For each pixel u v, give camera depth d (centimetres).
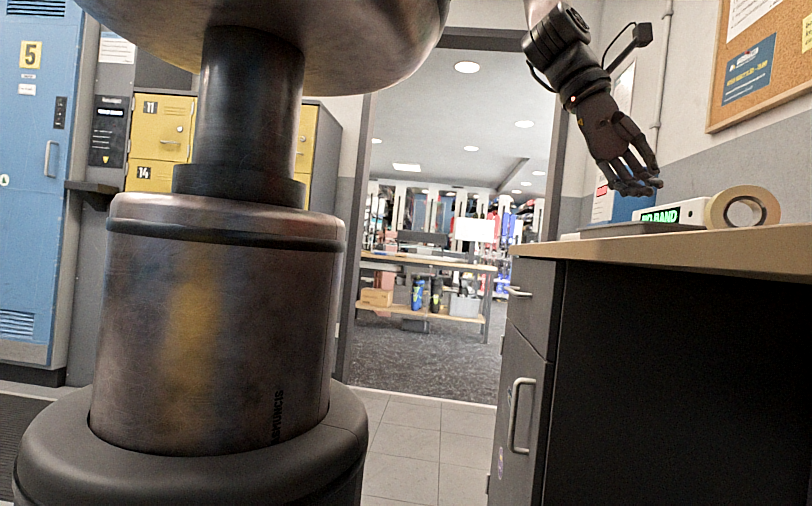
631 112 176.0
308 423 38.3
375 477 157.4
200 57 45.4
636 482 75.4
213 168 36.0
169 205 31.7
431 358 336.1
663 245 37.2
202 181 36.1
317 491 33.2
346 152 243.6
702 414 74.4
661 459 75.0
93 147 208.0
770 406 73.4
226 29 37.5
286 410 35.7
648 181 52.9
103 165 207.5
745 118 103.9
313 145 198.0
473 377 296.9
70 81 199.2
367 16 34.4
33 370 206.5
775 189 93.1
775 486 73.3
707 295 74.4
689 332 74.7
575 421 76.4
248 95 37.6
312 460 33.5
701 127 124.0
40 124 200.8
